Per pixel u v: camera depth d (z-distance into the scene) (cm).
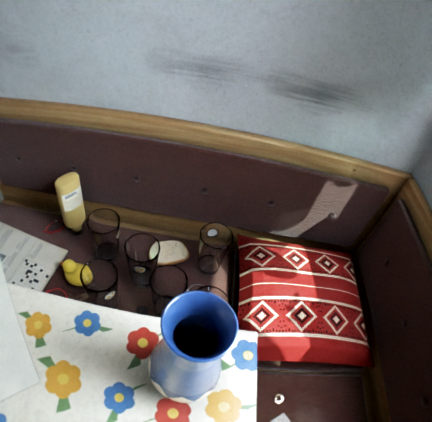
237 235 96.8
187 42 62.2
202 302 30.8
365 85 65.4
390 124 71.8
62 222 93.2
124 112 73.5
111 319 47.0
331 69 63.8
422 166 77.2
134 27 59.9
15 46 62.1
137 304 79.9
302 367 75.4
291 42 60.5
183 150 76.6
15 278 75.9
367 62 61.3
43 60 65.1
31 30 59.5
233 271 96.4
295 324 72.5
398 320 68.9
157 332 47.2
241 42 61.5
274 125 75.8
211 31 60.1
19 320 42.9
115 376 40.9
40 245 85.1
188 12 57.3
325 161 78.2
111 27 59.8
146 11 57.2
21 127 73.1
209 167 79.8
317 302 76.6
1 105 70.5
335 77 65.1
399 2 51.0
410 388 57.9
